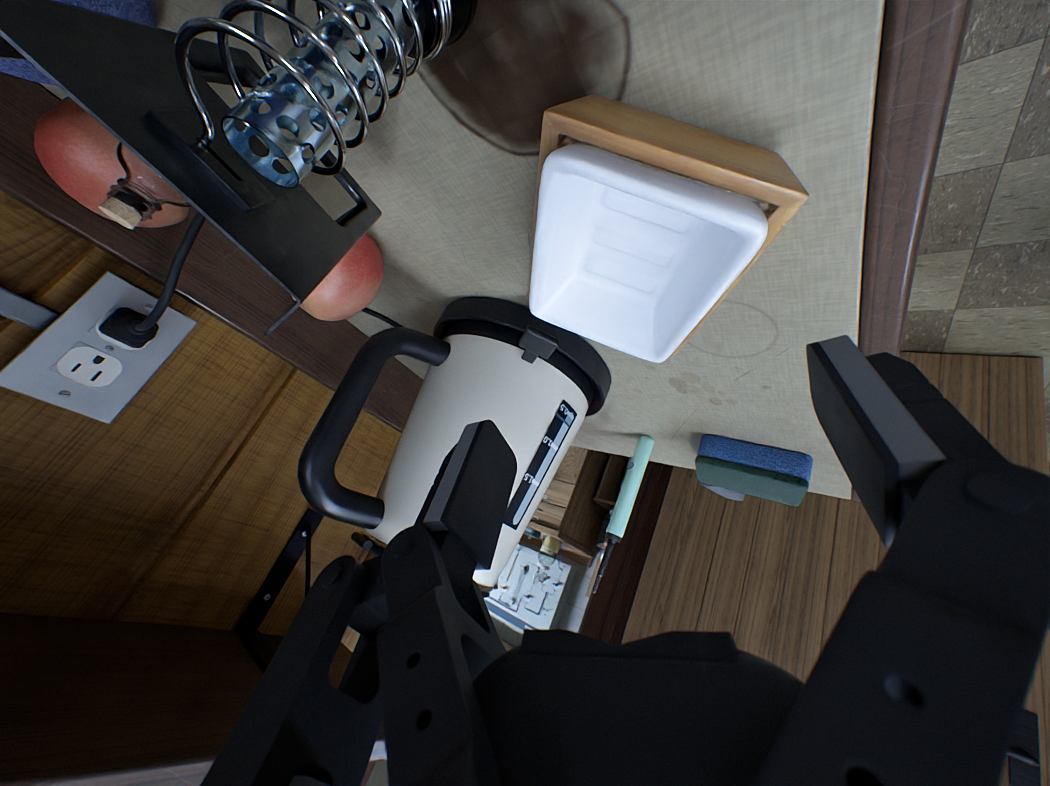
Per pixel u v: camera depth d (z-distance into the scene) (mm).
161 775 276
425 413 340
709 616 1238
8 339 351
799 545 1231
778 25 136
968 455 62
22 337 356
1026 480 53
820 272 207
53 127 278
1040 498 51
